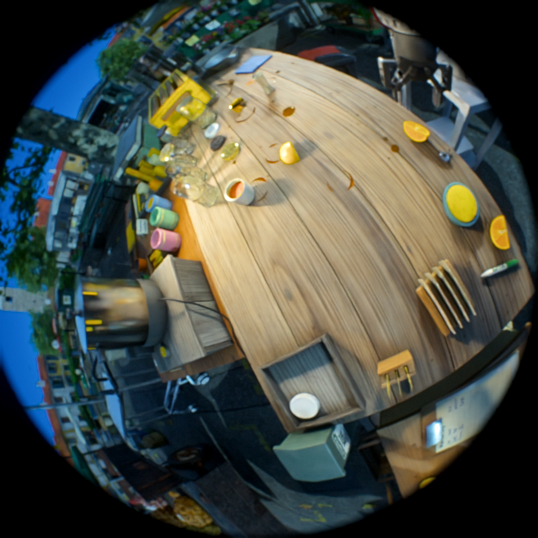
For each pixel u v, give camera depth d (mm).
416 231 296
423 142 279
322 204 403
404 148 306
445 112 552
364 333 332
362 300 343
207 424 1612
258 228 480
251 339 458
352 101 370
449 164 247
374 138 344
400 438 259
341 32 1176
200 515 472
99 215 2828
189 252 724
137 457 1033
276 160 474
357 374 324
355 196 367
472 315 209
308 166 427
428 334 261
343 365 328
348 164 377
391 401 271
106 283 420
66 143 1271
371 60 1027
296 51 1524
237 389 1465
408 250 304
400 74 163
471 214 209
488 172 582
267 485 1133
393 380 245
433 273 264
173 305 539
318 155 416
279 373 405
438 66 96
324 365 357
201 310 556
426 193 284
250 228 492
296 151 447
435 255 272
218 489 705
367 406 296
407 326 288
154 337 501
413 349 273
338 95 391
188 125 725
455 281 221
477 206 201
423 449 204
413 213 300
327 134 406
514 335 153
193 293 570
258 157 505
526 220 383
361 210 359
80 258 3811
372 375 307
